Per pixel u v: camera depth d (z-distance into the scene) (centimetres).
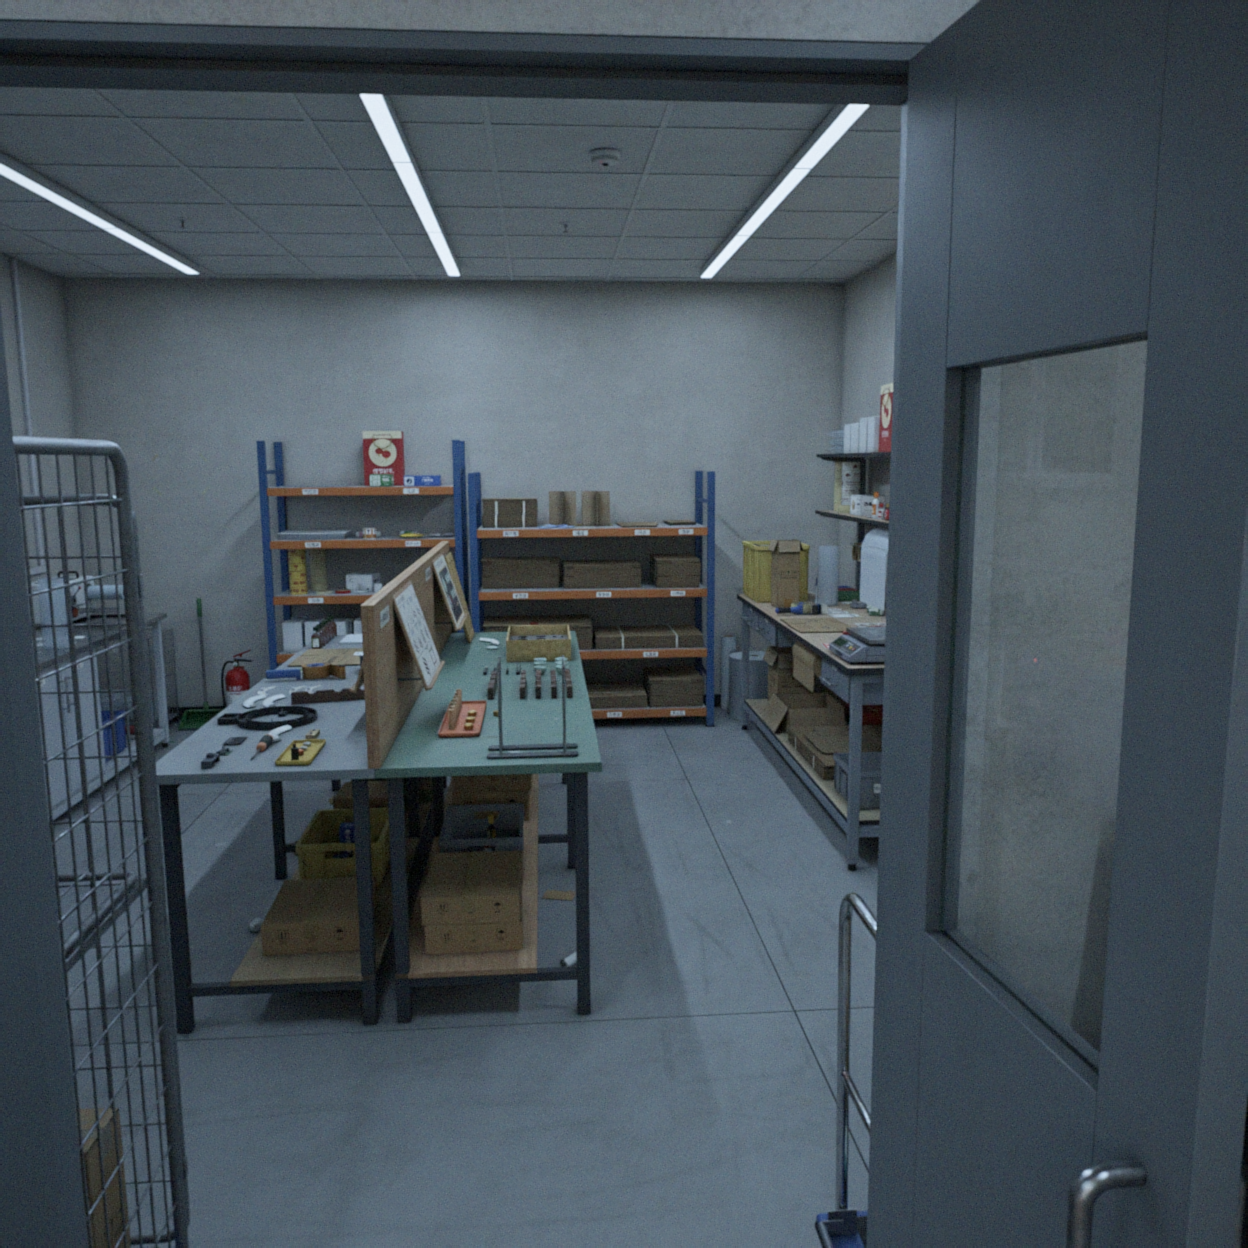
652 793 536.3
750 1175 249.0
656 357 687.2
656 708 669.4
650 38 111.0
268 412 672.8
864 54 113.0
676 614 713.8
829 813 504.2
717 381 692.7
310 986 313.8
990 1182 103.4
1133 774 80.0
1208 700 72.0
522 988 338.2
